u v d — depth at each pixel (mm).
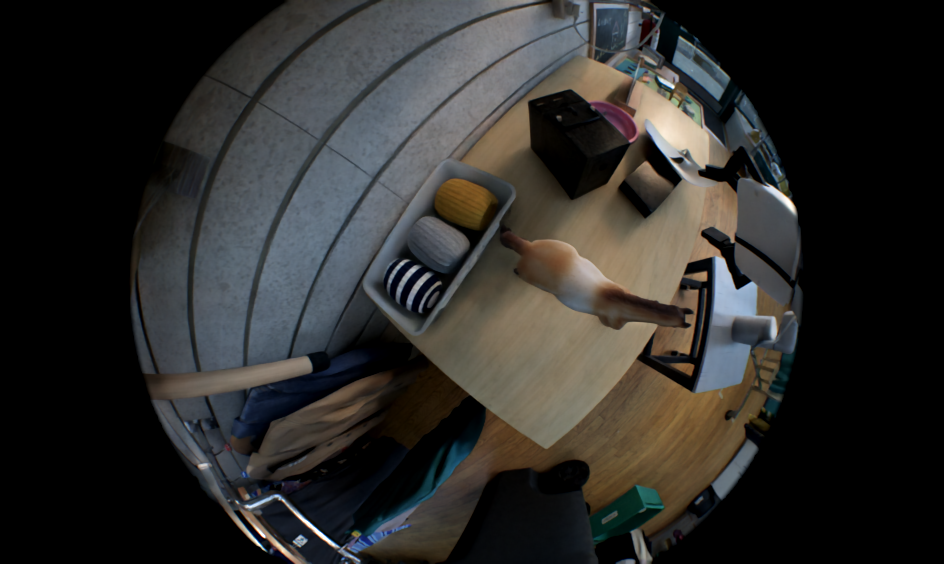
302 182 164
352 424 398
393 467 660
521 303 303
